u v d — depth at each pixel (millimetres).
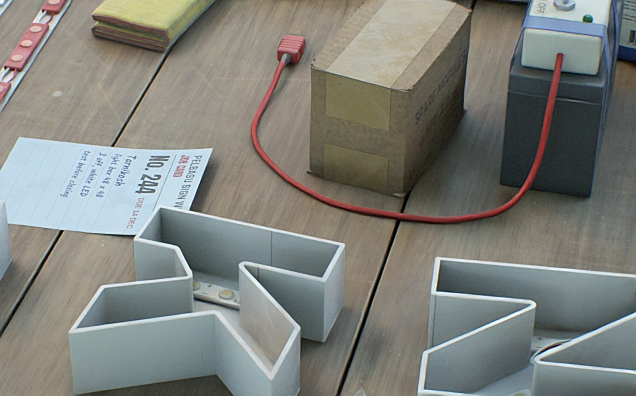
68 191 1266
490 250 1206
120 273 1191
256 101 1360
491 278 1119
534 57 1208
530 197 1255
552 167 1245
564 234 1219
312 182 1273
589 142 1225
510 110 1227
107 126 1334
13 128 1334
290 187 1268
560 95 1209
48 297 1171
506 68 1394
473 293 1129
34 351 1127
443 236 1219
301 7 1475
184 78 1388
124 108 1354
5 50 1425
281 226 1231
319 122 1250
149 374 1096
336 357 1119
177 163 1285
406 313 1153
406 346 1127
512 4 1475
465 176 1276
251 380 1056
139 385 1100
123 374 1092
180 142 1316
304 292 1111
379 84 1208
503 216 1237
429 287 1174
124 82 1384
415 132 1235
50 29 1447
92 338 1070
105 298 1104
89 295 1172
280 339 1091
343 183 1270
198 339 1087
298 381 1087
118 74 1394
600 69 1213
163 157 1295
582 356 1062
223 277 1181
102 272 1192
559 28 1197
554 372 1038
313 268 1149
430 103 1250
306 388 1096
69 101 1363
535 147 1239
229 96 1366
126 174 1281
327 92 1232
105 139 1320
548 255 1201
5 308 1162
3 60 1413
